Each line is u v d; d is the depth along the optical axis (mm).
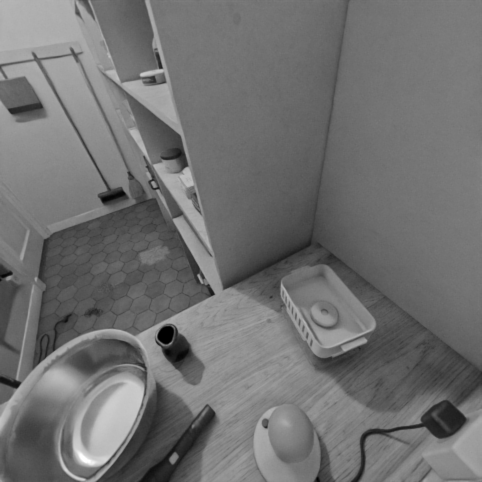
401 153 437
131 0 809
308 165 594
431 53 344
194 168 449
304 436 272
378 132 459
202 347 562
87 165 2390
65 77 1954
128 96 957
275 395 474
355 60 443
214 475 399
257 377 502
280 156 534
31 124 2016
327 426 430
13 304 1591
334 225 680
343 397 459
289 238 739
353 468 387
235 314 617
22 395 409
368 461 391
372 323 443
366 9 394
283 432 275
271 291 657
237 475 396
